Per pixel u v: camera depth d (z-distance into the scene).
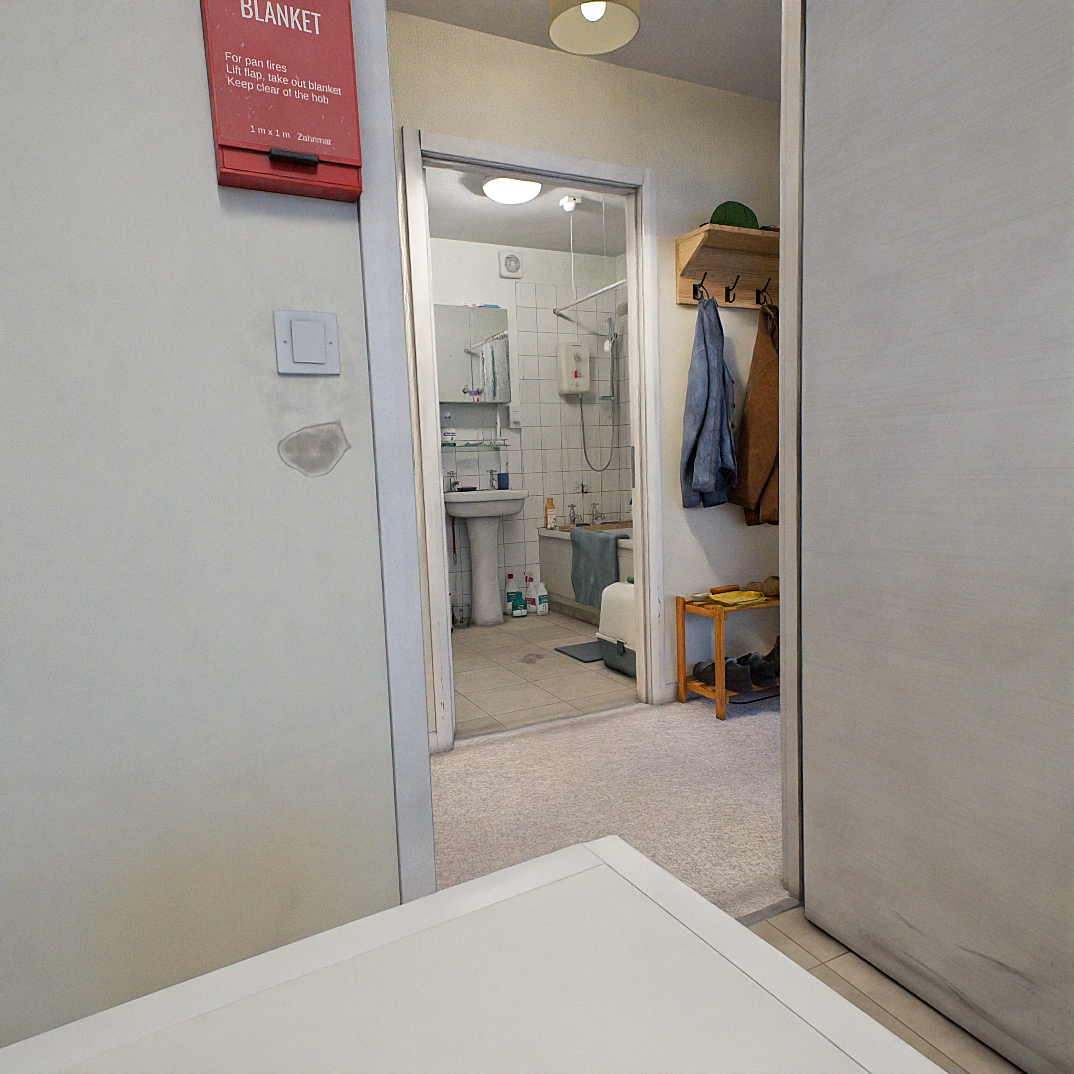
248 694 1.051
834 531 1.419
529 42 2.525
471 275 4.691
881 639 1.345
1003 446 1.126
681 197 2.855
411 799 1.155
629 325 2.900
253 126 0.948
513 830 2.006
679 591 3.000
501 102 2.505
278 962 0.334
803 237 1.431
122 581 0.971
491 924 0.354
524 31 2.462
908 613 1.292
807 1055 0.273
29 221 0.901
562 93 2.601
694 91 2.843
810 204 1.411
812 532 1.467
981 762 1.199
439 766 2.453
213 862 1.048
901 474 1.281
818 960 1.456
